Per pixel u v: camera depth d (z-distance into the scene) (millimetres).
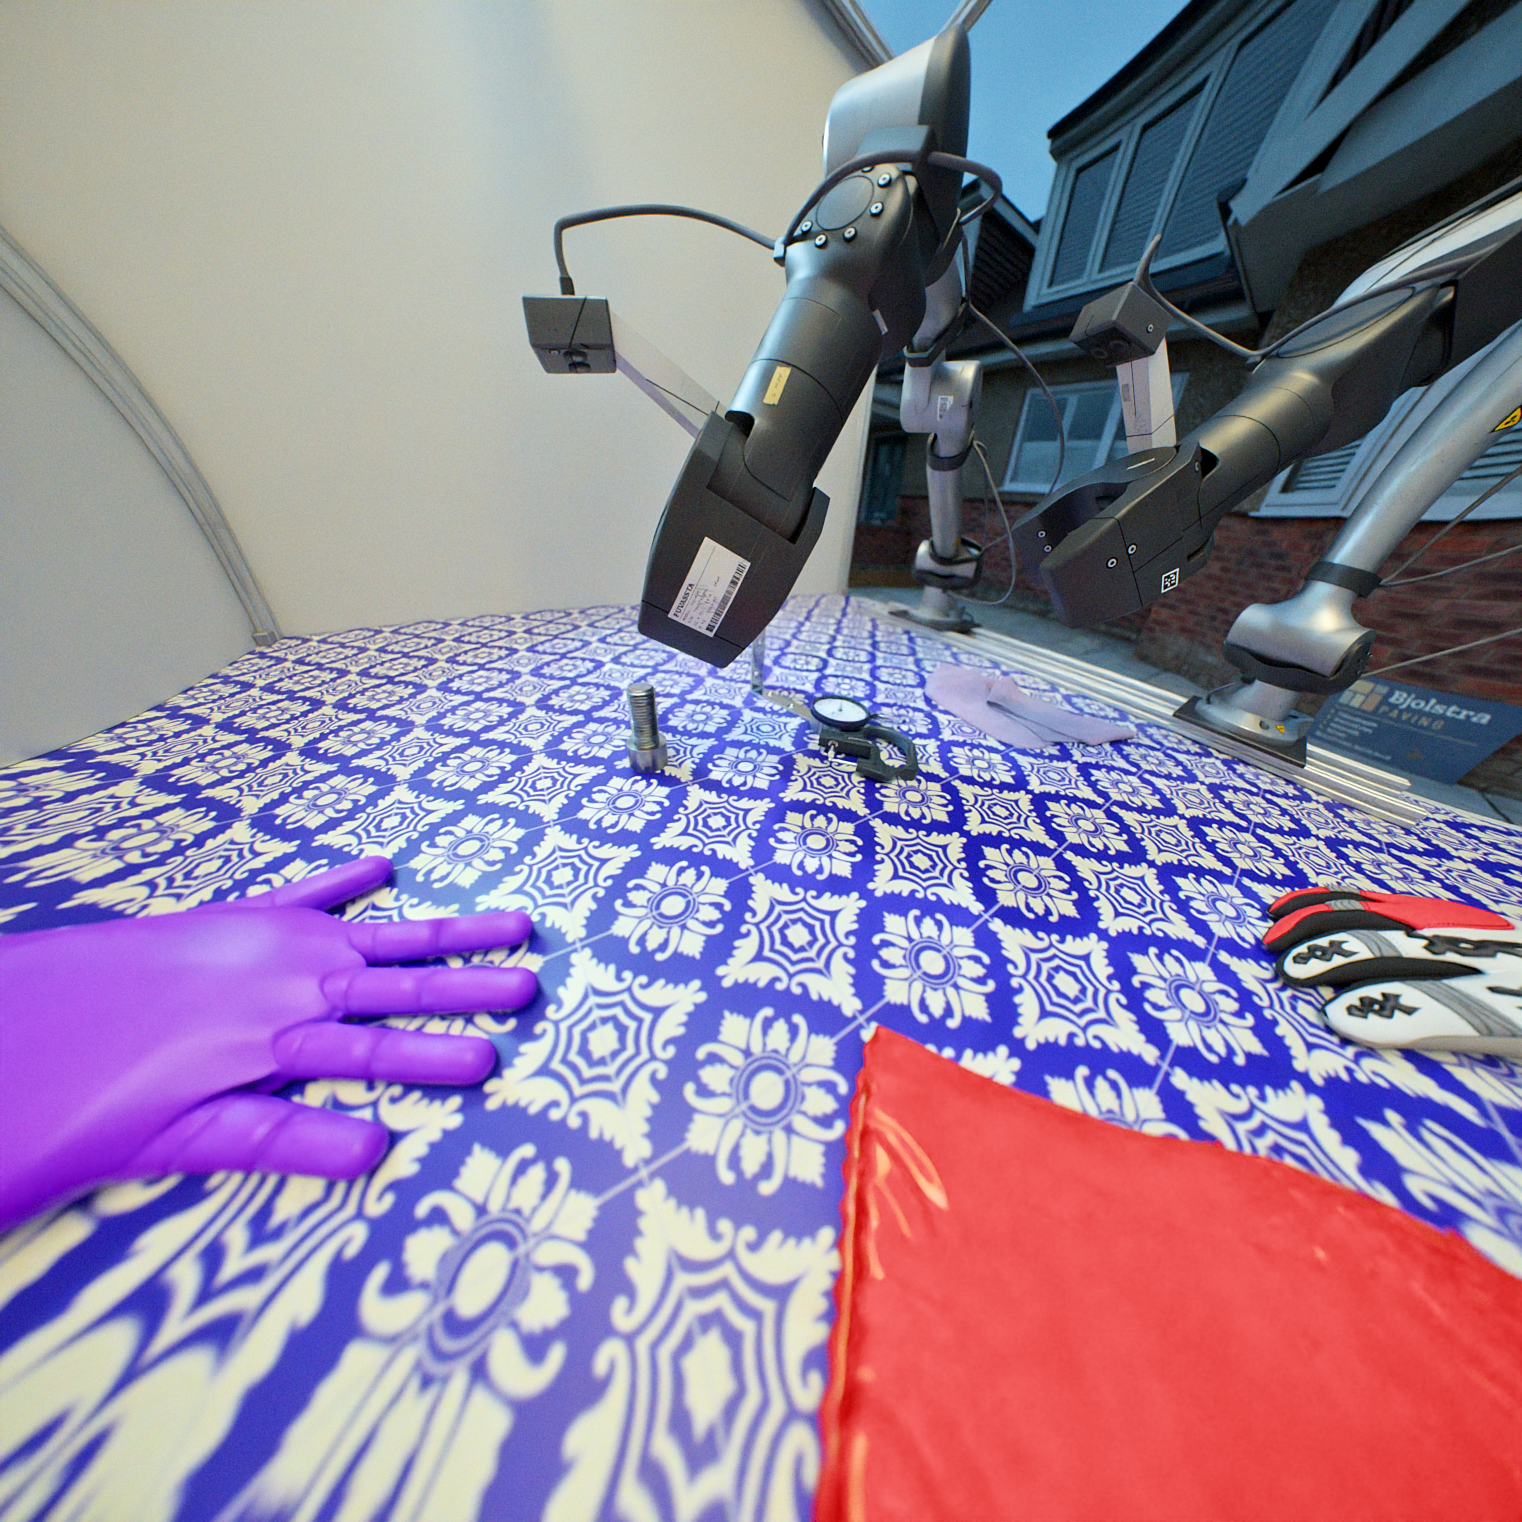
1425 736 1819
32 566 253
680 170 487
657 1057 138
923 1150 93
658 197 491
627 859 221
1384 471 299
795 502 217
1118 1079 137
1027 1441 57
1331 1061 139
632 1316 81
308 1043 109
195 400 358
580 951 171
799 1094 132
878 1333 65
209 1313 78
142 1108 89
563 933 177
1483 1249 102
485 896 188
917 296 198
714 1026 150
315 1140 92
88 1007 97
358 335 403
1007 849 252
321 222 354
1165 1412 62
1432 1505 61
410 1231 88
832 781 304
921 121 156
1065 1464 57
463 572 589
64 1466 70
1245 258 2119
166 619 327
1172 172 3018
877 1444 57
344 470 452
